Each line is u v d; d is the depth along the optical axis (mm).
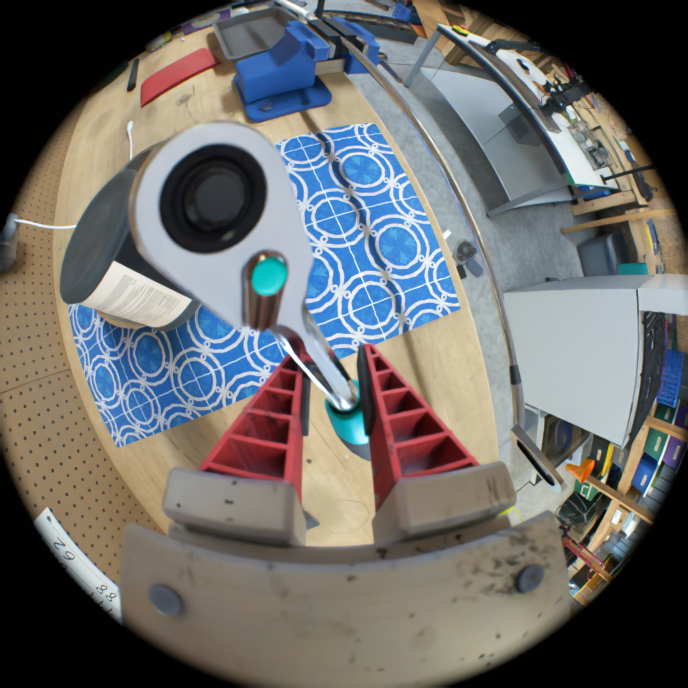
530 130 826
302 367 73
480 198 1239
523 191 1036
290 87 233
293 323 58
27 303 147
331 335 304
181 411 288
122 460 283
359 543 354
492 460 369
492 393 1381
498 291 200
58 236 214
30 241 136
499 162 998
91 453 234
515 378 213
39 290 180
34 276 163
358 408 99
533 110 497
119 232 81
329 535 343
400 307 311
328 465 327
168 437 293
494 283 199
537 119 513
